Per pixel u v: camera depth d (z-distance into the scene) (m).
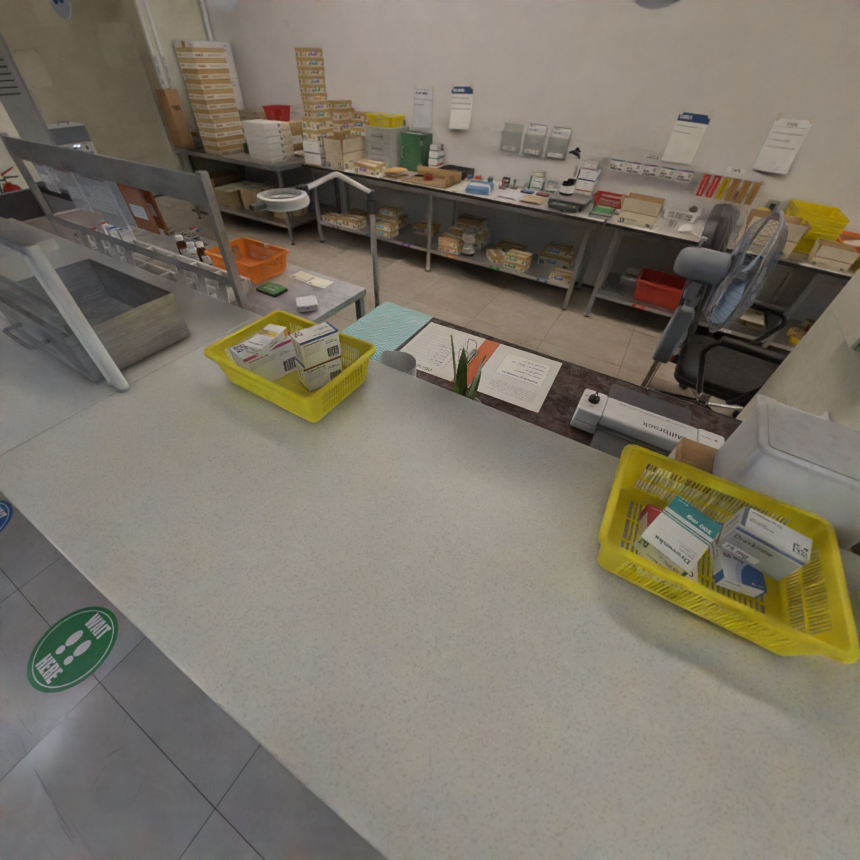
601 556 0.566
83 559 0.560
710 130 2.596
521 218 3.601
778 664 0.495
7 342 0.952
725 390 1.906
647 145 2.819
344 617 0.520
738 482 0.664
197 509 0.630
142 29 3.617
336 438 0.758
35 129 3.282
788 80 2.277
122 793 1.065
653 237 2.648
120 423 0.764
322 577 0.558
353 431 0.774
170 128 4.024
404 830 0.375
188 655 0.478
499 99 3.116
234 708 0.441
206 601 0.526
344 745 0.422
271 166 3.620
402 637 0.505
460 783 0.402
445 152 3.586
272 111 3.880
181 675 1.286
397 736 0.430
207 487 0.662
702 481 0.618
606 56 2.637
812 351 1.182
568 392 1.291
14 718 1.171
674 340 1.584
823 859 0.364
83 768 1.098
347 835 1.031
